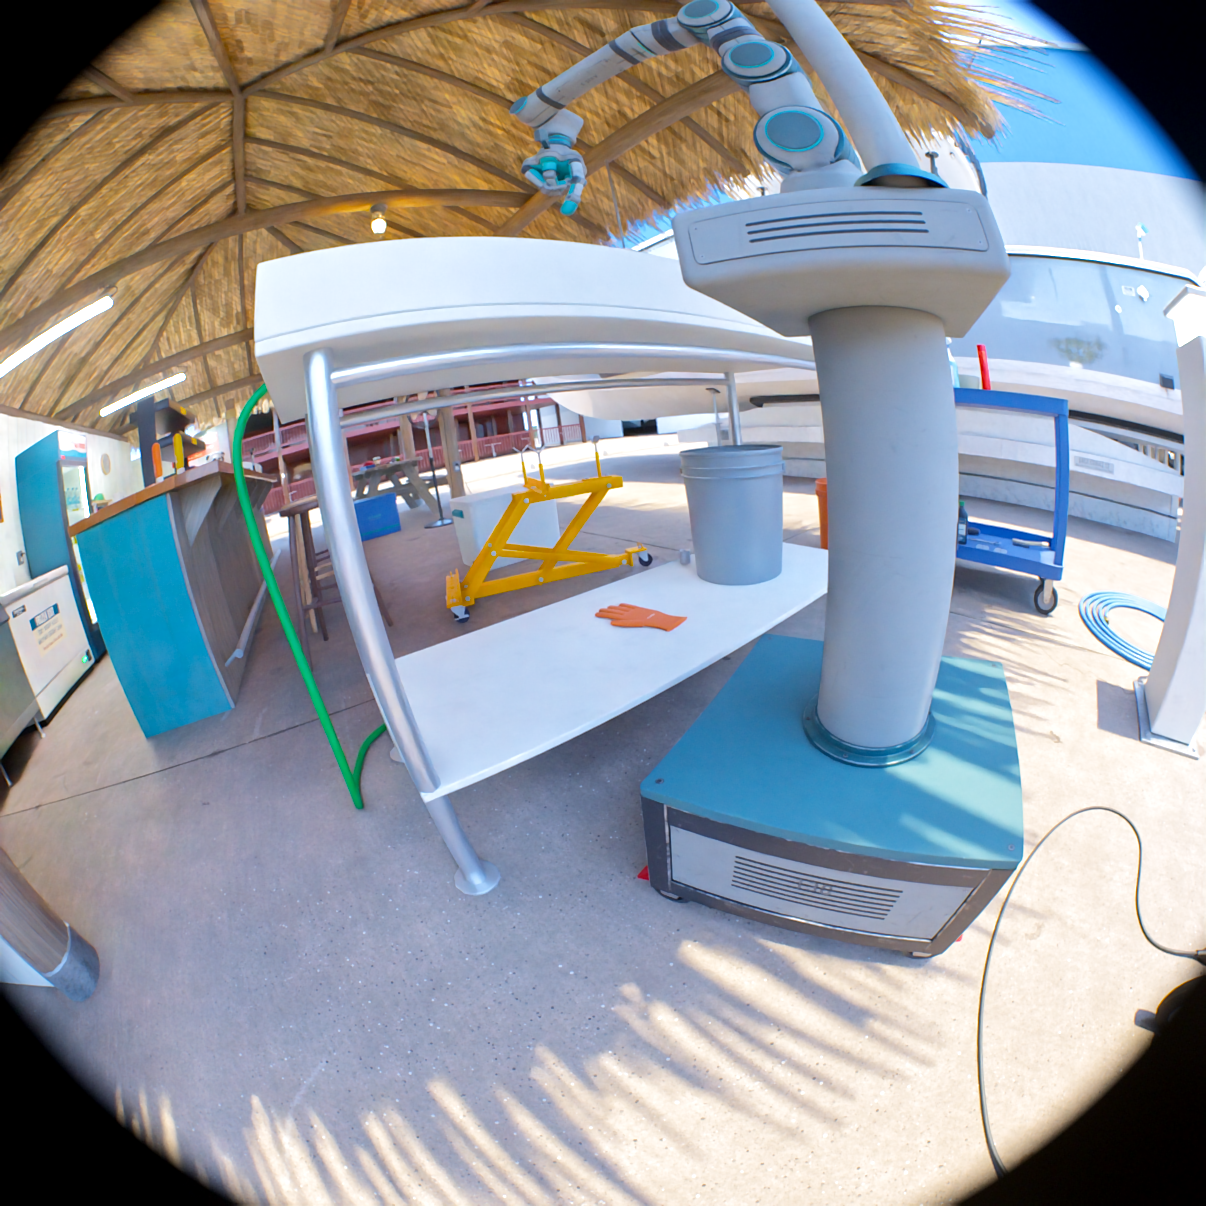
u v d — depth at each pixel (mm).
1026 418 2165
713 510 1207
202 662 1255
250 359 4701
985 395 1127
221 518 1816
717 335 795
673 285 652
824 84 159
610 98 1511
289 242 3395
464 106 1648
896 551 405
